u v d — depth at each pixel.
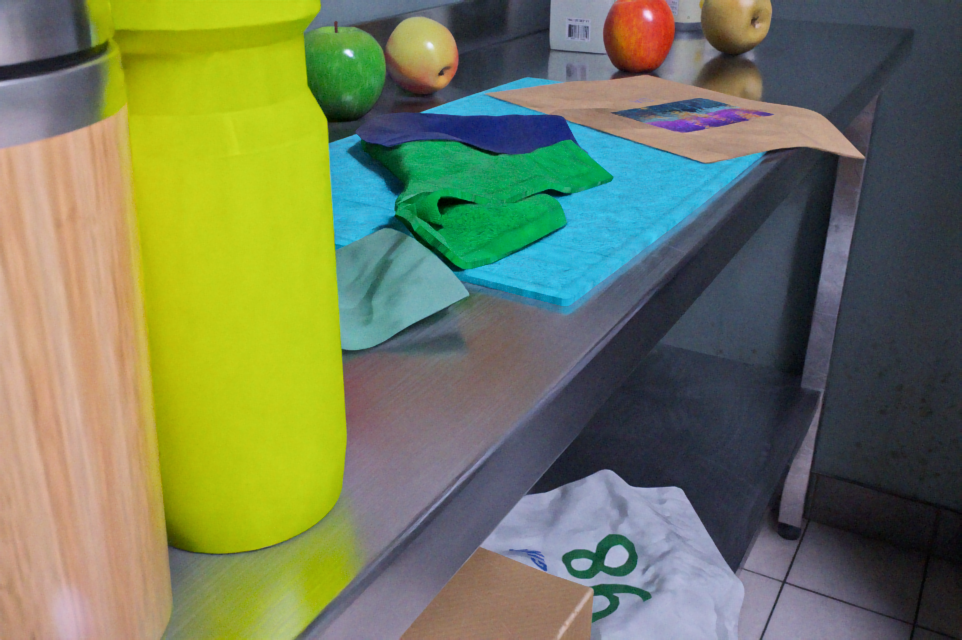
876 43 1.213
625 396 1.520
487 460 0.354
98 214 0.203
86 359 0.210
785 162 0.725
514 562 0.818
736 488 1.296
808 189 1.512
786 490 1.637
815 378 1.537
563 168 0.636
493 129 0.723
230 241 0.257
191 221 0.252
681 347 1.726
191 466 0.284
